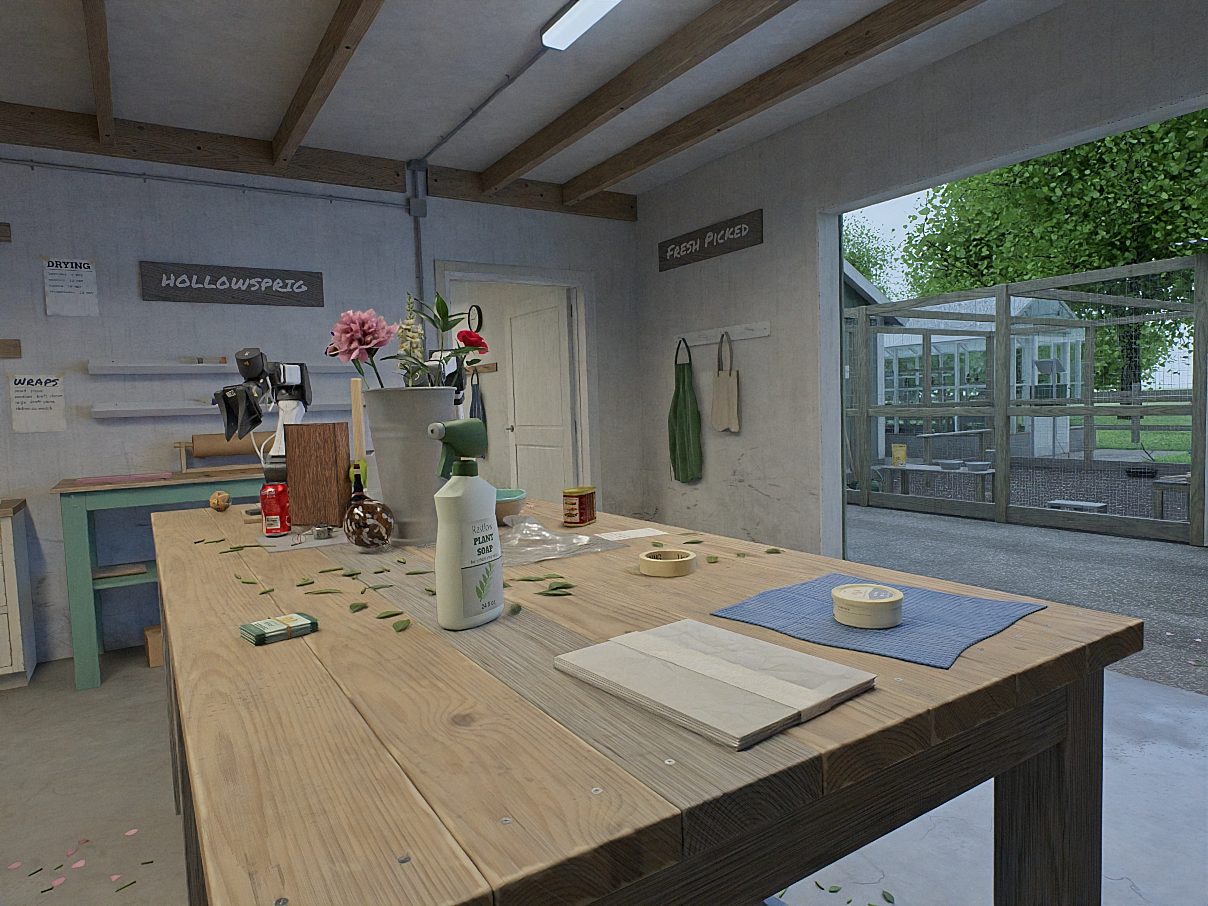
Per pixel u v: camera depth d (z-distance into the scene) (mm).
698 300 4865
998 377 6454
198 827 542
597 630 917
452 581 927
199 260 3927
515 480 6166
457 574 927
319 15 2794
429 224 4589
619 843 481
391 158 4405
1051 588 4330
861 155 3730
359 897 428
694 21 2916
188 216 3892
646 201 5276
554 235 5062
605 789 539
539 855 463
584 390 5269
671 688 694
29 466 3574
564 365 5402
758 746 597
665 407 5242
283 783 564
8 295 3507
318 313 4258
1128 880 1753
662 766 570
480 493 952
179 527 1904
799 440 4201
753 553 1341
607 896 515
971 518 6799
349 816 515
